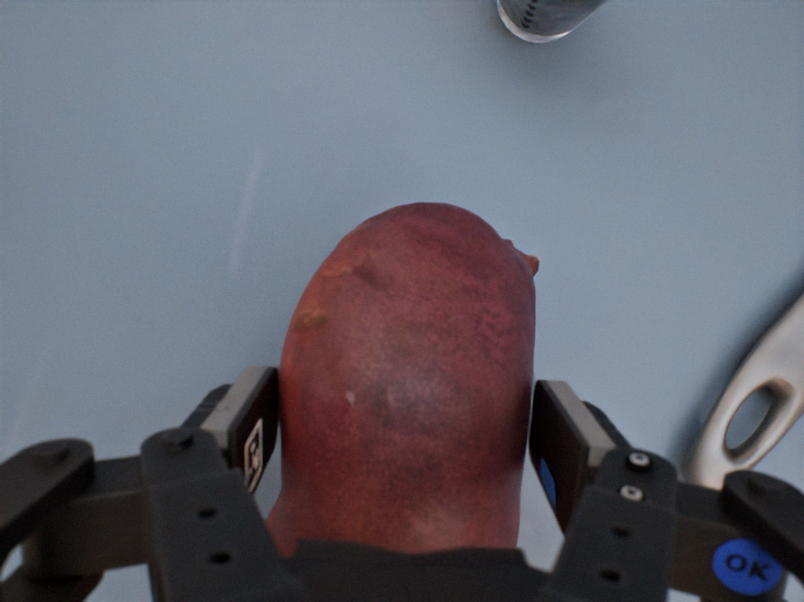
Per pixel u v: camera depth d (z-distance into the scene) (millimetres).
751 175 198
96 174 192
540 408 135
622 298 197
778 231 199
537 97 196
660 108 198
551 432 125
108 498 89
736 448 190
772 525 82
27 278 191
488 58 196
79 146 192
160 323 193
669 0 198
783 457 199
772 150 199
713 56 198
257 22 194
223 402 115
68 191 192
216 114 193
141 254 192
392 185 195
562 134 197
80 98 192
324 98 194
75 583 90
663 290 198
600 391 197
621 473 94
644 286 197
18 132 191
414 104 195
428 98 195
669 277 198
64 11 192
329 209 194
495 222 196
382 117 195
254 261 194
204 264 193
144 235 192
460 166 196
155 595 80
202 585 58
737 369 191
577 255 197
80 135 192
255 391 122
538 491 196
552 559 196
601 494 78
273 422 138
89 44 192
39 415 191
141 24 192
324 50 194
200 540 65
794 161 199
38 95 192
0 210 191
